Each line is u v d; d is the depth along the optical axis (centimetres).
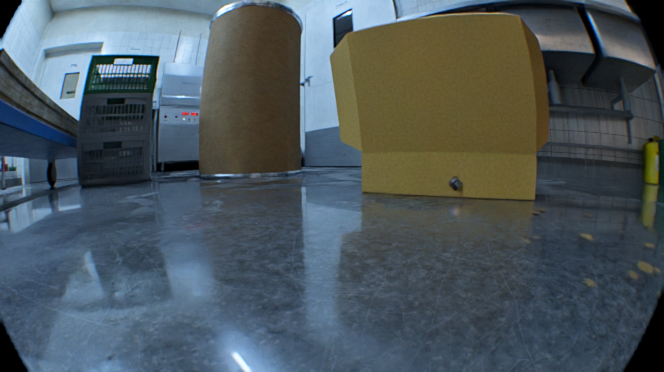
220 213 24.5
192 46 281.9
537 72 20.7
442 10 77.7
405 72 31.8
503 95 24.4
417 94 32.0
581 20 25.7
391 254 13.1
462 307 6.8
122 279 7.5
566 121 77.5
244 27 80.7
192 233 16.6
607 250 5.3
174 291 7.9
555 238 10.5
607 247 5.6
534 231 13.0
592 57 30.5
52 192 37.0
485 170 29.2
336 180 68.5
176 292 7.9
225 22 80.9
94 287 5.8
